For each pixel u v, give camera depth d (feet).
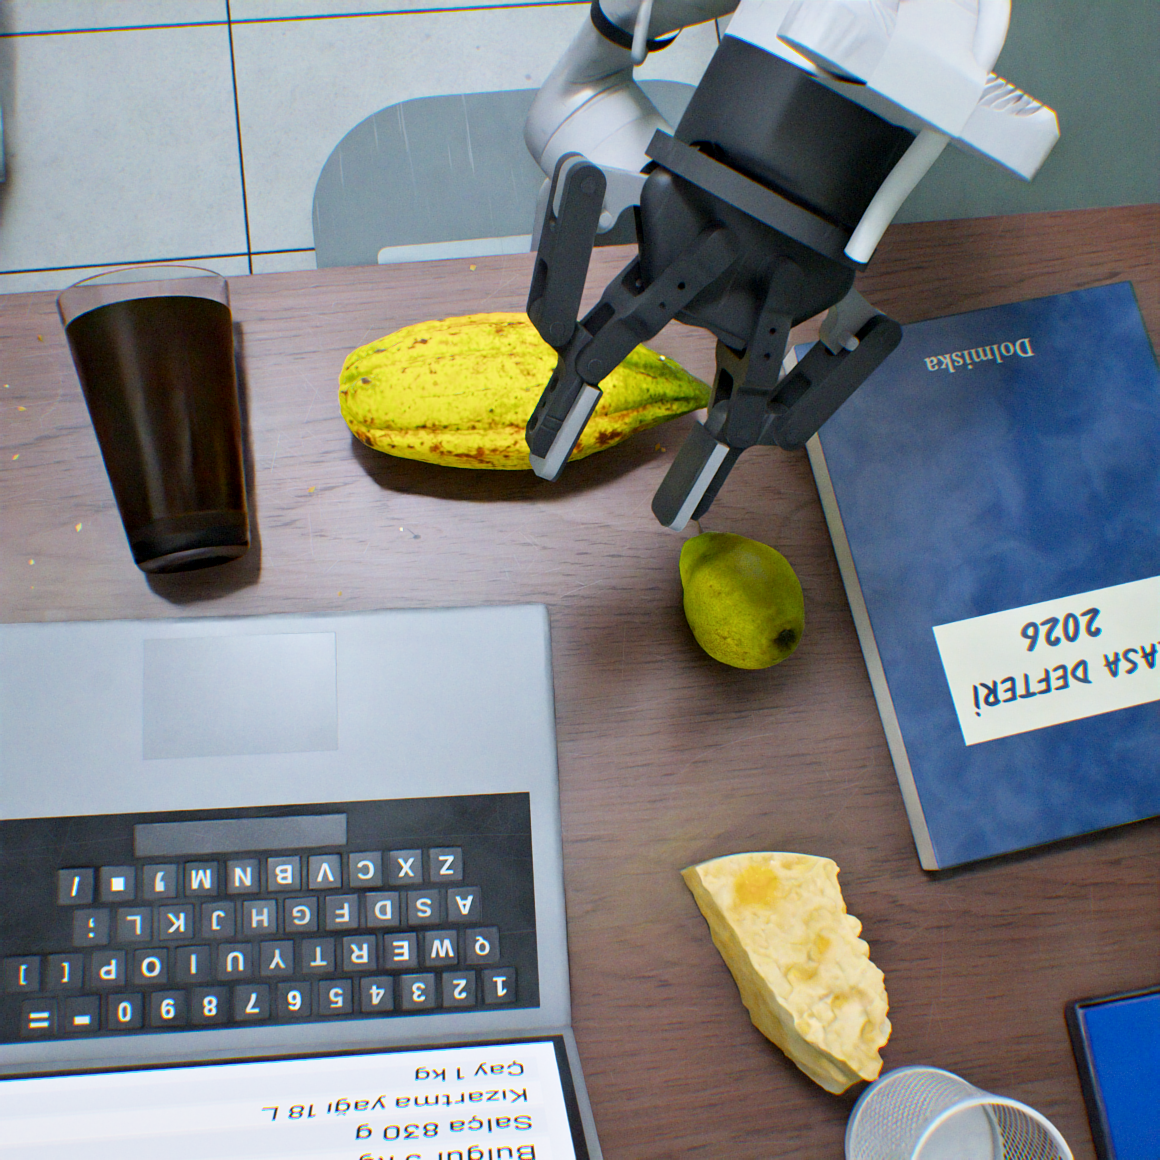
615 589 2.466
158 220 5.159
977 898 2.411
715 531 2.505
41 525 2.395
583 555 2.473
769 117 1.356
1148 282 2.691
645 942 2.344
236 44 5.336
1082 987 2.396
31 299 2.477
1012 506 2.477
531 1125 1.929
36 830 2.240
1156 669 2.438
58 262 5.089
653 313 1.466
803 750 2.437
